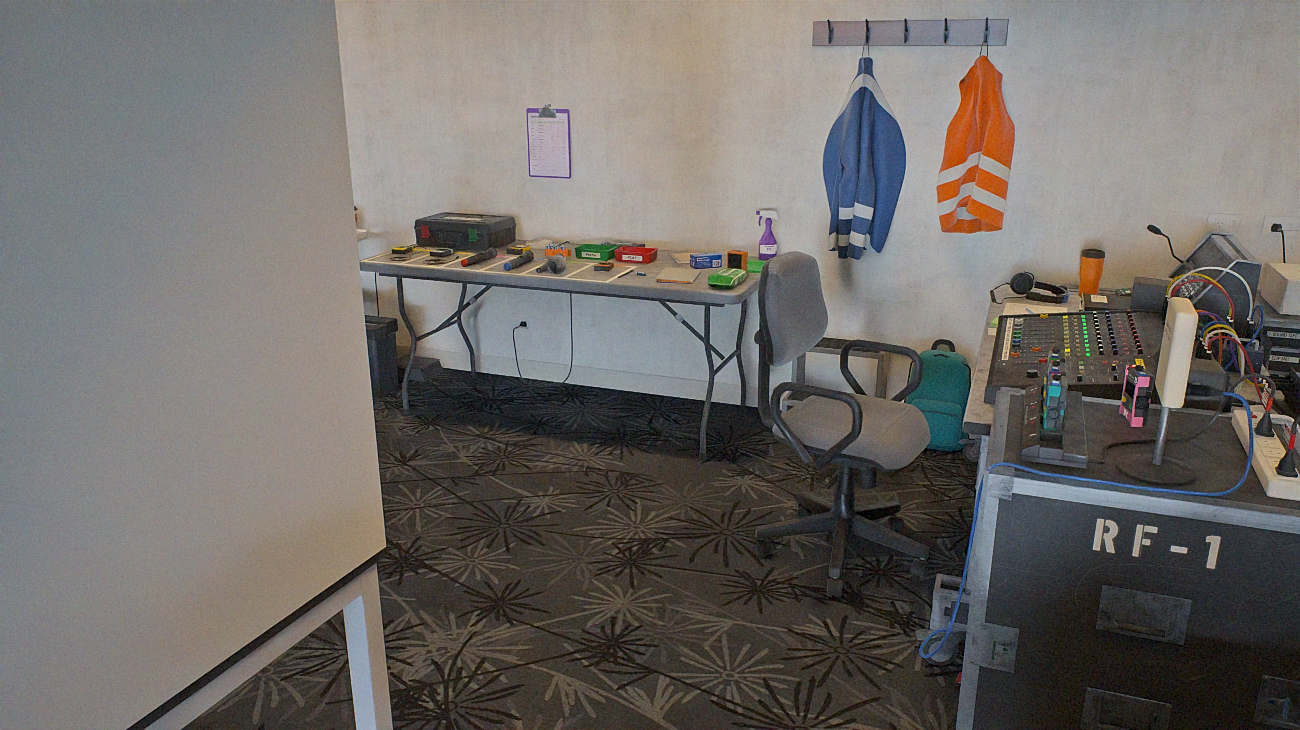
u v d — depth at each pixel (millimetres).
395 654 2802
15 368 1055
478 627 2933
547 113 4672
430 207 5093
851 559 3321
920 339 4372
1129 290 3666
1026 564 1898
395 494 3814
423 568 3268
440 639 2873
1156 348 2718
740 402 4763
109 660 1209
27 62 1028
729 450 4228
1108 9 3750
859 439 3005
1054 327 3059
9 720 1097
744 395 4656
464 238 4639
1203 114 3737
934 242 4230
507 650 2820
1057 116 3919
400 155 5068
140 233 1178
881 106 4119
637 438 4361
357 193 5231
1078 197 3976
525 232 4934
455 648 2830
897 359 4436
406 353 5404
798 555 3348
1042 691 1961
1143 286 3103
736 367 4731
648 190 4633
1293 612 1747
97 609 1185
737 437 4370
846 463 3187
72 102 1079
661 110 4499
